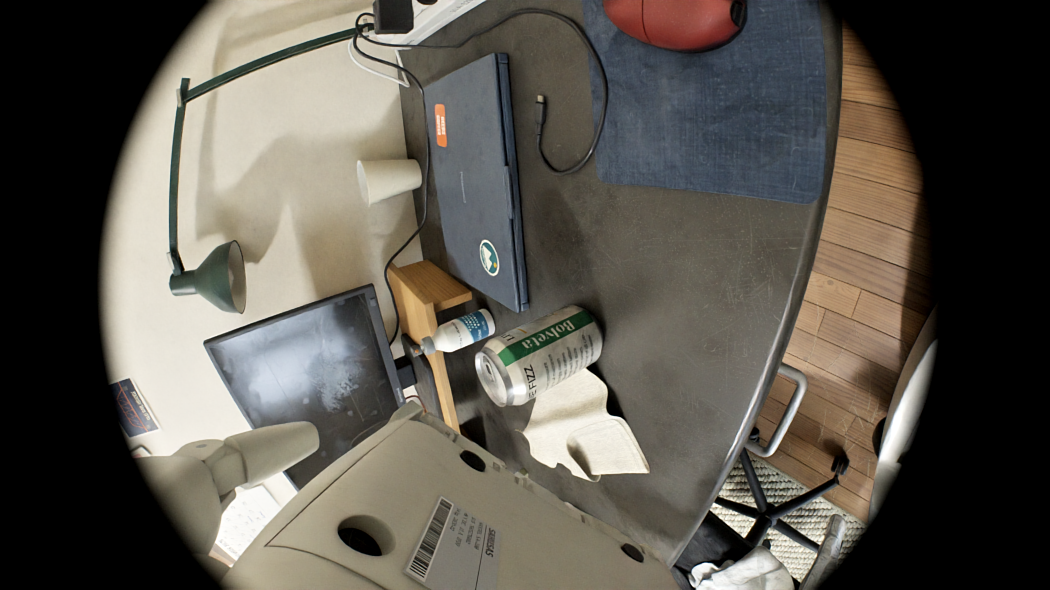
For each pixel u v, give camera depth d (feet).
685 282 0.837
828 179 0.506
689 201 0.761
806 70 0.446
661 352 0.969
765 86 0.521
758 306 0.687
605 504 1.472
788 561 2.919
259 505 2.338
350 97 1.930
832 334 2.309
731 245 0.705
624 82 0.779
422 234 2.405
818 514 2.569
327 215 2.108
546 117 1.060
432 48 1.391
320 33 1.663
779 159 0.552
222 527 2.143
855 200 1.912
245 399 1.598
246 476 0.218
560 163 1.079
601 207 0.998
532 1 0.921
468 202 1.528
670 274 0.869
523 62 1.055
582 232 1.098
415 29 1.362
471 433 2.987
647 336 0.998
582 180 1.026
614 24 0.682
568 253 1.186
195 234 1.622
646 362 1.030
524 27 0.991
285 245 2.000
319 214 2.074
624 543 0.216
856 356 2.151
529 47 1.008
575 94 0.932
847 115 1.758
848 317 2.172
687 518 1.040
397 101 2.115
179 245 1.573
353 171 2.115
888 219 1.729
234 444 0.222
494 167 1.271
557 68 0.949
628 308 1.031
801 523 2.771
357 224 2.251
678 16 0.513
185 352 1.745
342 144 2.011
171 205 1.339
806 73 0.449
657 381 1.012
